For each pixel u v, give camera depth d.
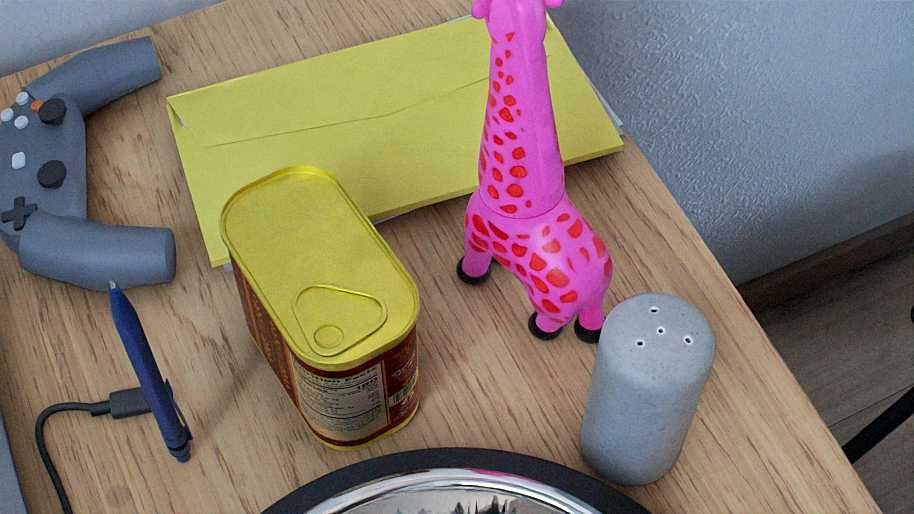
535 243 0.516
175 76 0.668
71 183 0.584
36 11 0.687
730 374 0.560
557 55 0.655
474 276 0.581
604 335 0.465
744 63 1.060
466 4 0.703
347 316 0.481
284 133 0.619
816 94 1.156
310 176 0.523
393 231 0.606
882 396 1.393
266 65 0.673
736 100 1.102
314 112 0.626
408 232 0.606
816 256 1.440
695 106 1.080
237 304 0.579
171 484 0.523
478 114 0.630
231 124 0.621
